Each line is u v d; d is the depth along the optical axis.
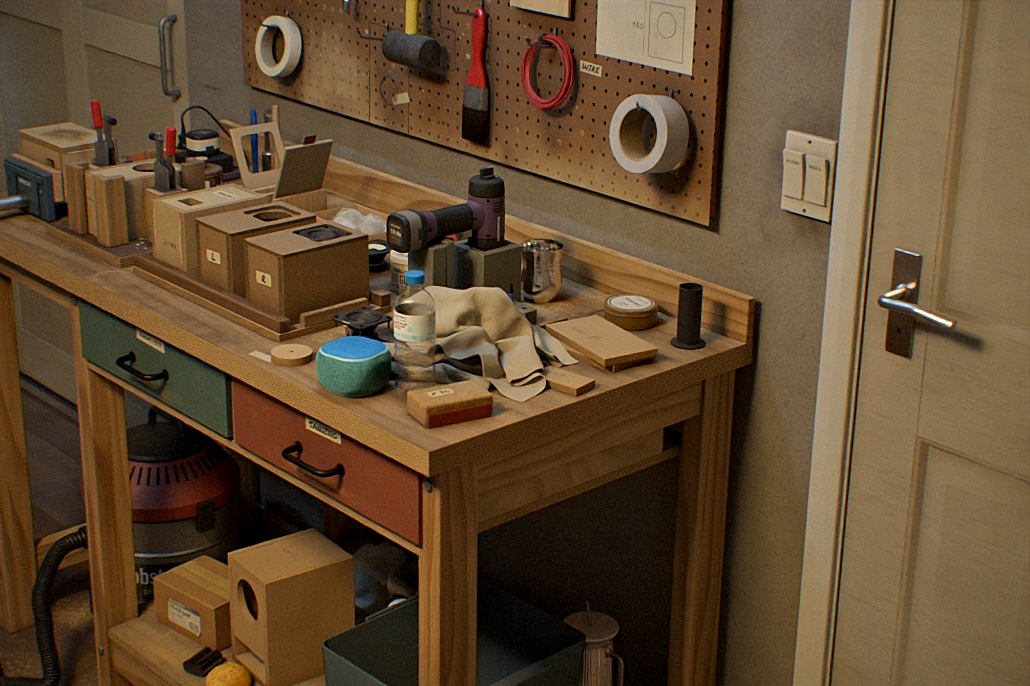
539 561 3.129
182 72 3.704
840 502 2.556
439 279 2.593
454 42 2.940
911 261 2.361
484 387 2.388
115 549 3.099
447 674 2.374
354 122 3.250
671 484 2.822
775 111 2.484
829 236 2.461
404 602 2.798
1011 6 2.171
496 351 2.446
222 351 2.534
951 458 2.407
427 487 2.277
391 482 2.331
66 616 3.544
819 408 2.529
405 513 2.322
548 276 2.716
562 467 2.480
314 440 2.452
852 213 2.405
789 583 2.674
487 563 3.249
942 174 2.298
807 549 2.610
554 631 2.765
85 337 2.916
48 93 4.276
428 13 2.975
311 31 3.242
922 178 2.323
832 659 2.650
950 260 2.334
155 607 3.154
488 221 2.637
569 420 2.369
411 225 2.535
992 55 2.209
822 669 2.651
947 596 2.457
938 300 2.355
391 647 2.787
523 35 2.807
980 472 2.374
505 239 2.950
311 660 2.977
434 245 2.583
